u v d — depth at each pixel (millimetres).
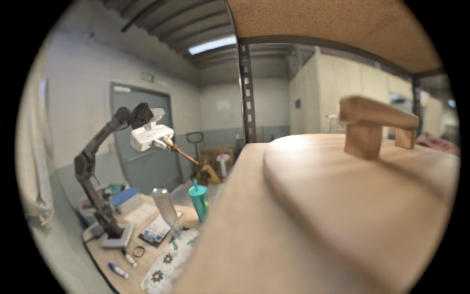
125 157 1149
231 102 3180
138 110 324
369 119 71
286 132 3121
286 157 124
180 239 369
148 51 1194
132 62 985
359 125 86
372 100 66
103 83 670
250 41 243
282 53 2268
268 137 3259
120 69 839
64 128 323
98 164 722
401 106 1667
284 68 2625
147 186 1505
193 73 2789
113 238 250
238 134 3094
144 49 1102
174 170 2259
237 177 124
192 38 1539
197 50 1302
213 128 3488
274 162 112
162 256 271
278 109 2995
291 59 2511
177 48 1794
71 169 398
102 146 782
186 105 2624
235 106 3192
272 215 65
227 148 3118
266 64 2689
